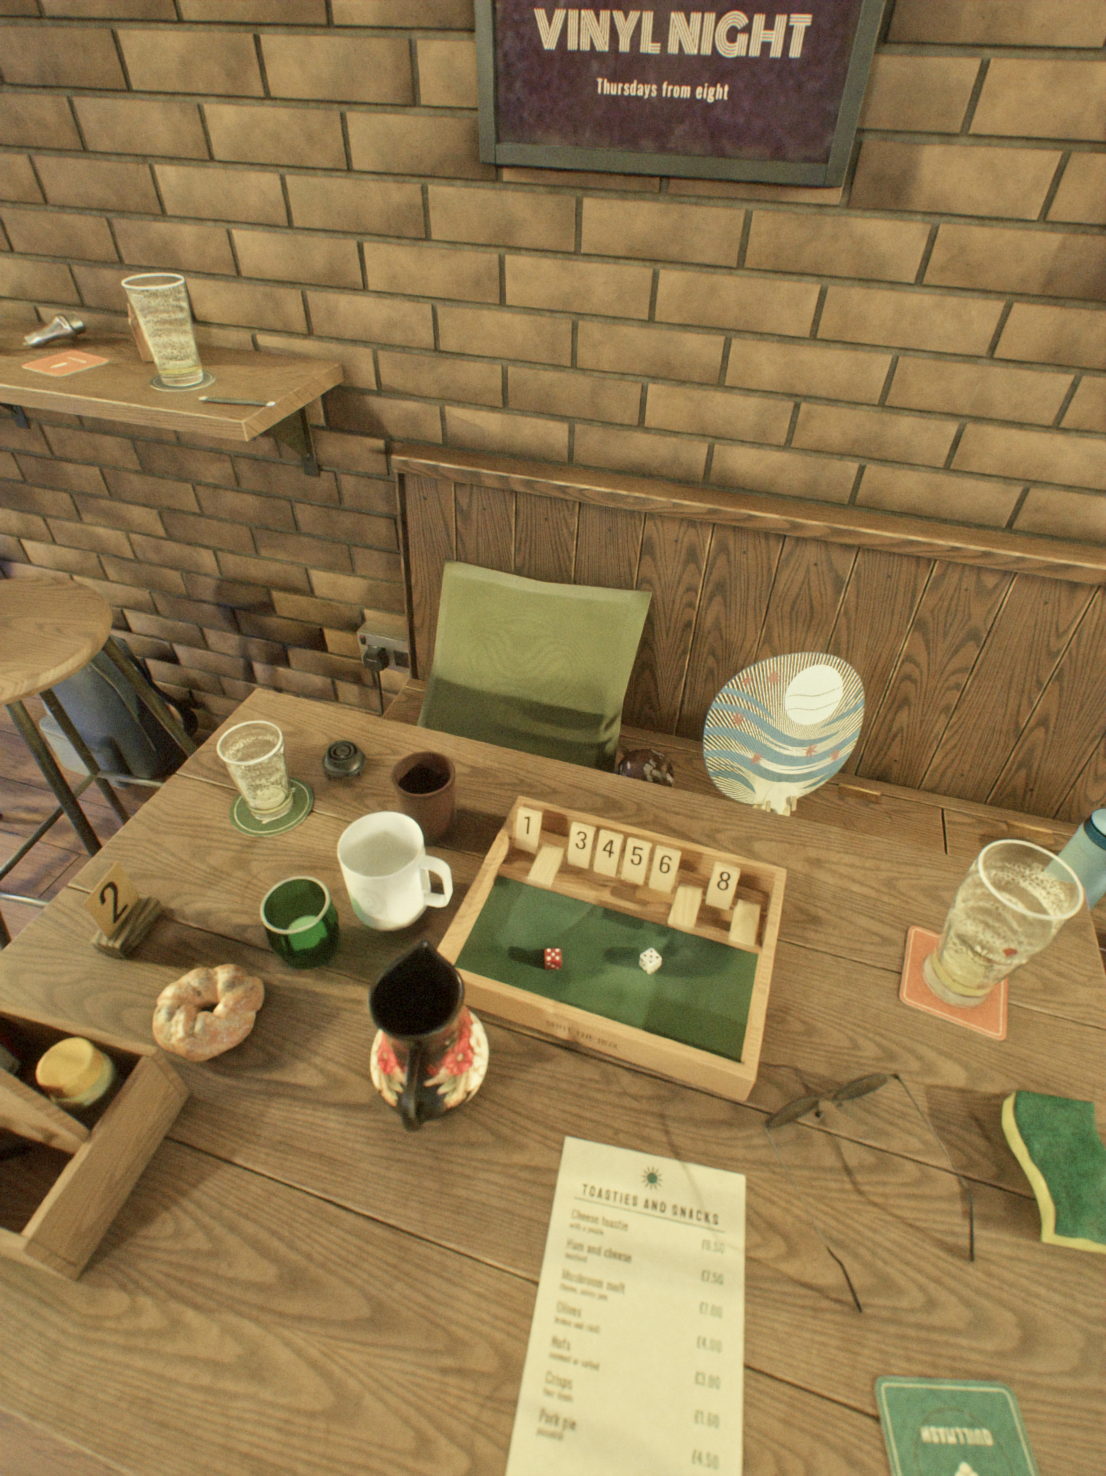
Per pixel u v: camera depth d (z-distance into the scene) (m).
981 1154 0.627
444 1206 0.590
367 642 1.596
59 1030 0.604
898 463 1.103
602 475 1.230
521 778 0.931
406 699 1.495
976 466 1.071
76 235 1.247
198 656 1.866
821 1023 0.707
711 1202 0.596
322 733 0.983
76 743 1.480
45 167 1.189
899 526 1.123
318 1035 0.688
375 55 0.968
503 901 0.788
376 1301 0.545
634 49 0.882
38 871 1.714
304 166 1.078
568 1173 0.608
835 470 1.131
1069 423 1.004
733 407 1.116
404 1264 0.562
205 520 1.569
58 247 1.270
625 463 1.221
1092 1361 0.529
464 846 0.852
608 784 0.927
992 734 1.250
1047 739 1.228
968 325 0.967
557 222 1.029
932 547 1.101
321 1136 0.626
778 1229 0.584
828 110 0.867
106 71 1.074
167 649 1.885
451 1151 0.619
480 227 1.061
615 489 1.193
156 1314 0.537
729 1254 0.570
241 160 1.097
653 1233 0.579
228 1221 0.580
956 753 1.289
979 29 0.798
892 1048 0.691
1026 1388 0.518
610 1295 0.550
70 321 1.272
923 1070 0.677
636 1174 0.609
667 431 1.173
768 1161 0.619
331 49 0.978
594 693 1.261
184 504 1.558
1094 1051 0.693
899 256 0.942
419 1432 0.495
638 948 0.751
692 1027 0.692
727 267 1.008
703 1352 0.527
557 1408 0.504
